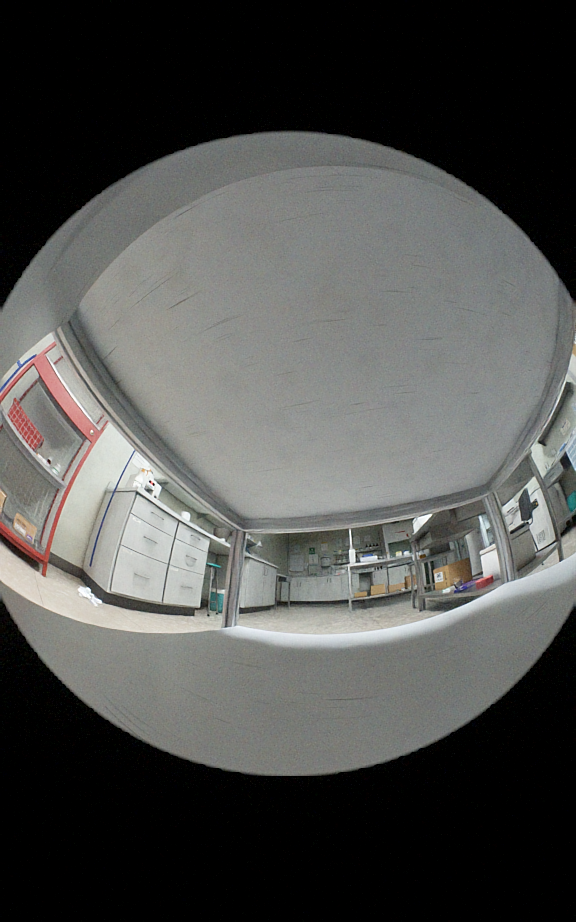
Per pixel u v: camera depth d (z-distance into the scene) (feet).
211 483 1.890
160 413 1.185
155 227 0.279
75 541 2.610
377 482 1.764
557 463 2.068
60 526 2.264
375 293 0.609
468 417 1.064
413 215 0.231
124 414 1.046
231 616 1.774
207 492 1.949
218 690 0.345
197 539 5.377
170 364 0.905
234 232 0.409
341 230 0.396
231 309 0.705
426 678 0.273
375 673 0.495
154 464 1.408
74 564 2.300
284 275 0.587
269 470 1.659
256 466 1.622
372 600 12.893
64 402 1.991
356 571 16.069
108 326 0.633
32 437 1.247
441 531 4.477
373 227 0.353
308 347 0.856
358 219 0.335
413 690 0.227
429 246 0.341
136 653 0.386
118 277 0.427
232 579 2.103
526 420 0.923
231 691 0.360
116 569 2.492
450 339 0.687
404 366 0.874
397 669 0.467
